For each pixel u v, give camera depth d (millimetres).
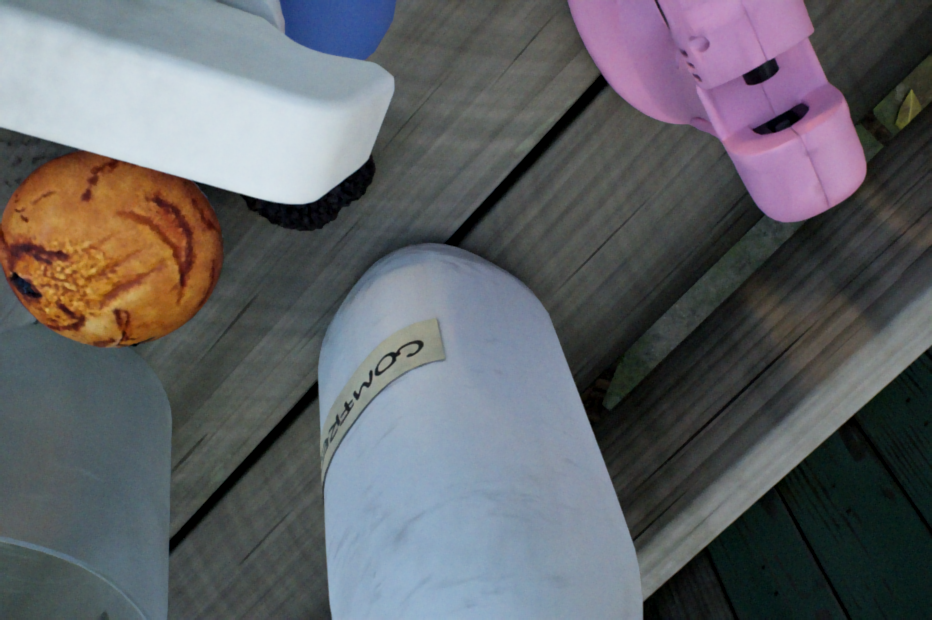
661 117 500
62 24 210
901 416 1384
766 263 544
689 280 548
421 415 403
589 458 415
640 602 379
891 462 1367
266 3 258
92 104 216
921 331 467
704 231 537
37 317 455
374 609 362
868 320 474
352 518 398
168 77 216
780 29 345
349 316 495
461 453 382
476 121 498
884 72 511
